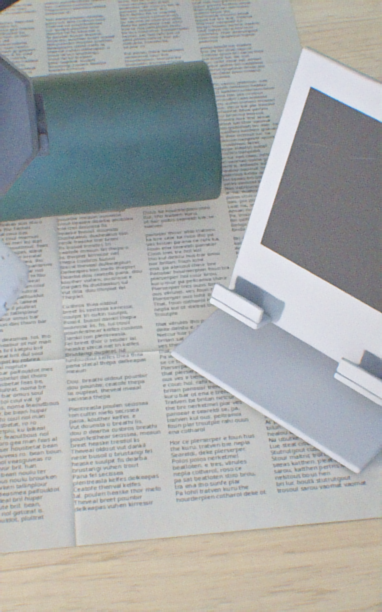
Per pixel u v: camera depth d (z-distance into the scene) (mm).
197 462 638
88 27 852
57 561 606
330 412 648
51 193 703
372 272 627
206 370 666
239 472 634
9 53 836
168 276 715
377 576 599
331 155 624
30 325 694
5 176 487
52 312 700
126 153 696
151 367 676
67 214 726
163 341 686
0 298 299
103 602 593
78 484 631
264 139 782
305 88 623
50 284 712
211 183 713
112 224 740
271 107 800
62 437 649
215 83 815
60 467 638
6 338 689
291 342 676
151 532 614
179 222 740
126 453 642
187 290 708
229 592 595
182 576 600
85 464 639
